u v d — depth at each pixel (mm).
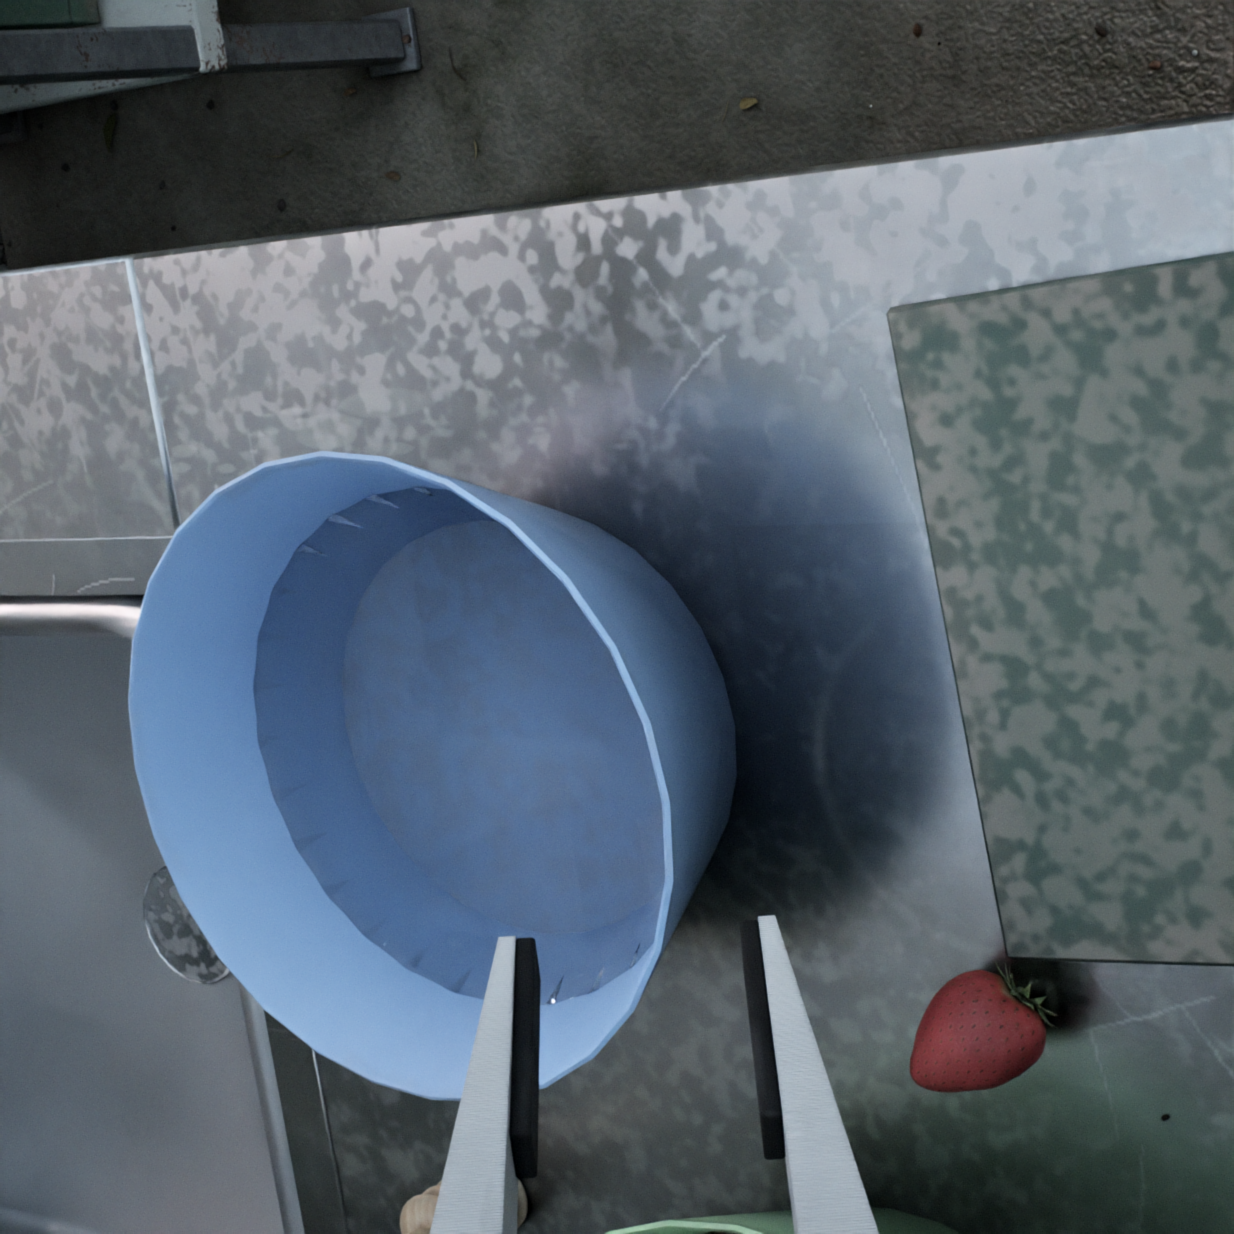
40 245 1908
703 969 530
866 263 463
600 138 1565
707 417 493
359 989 535
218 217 1785
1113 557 443
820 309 471
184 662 535
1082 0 1349
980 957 486
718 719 493
